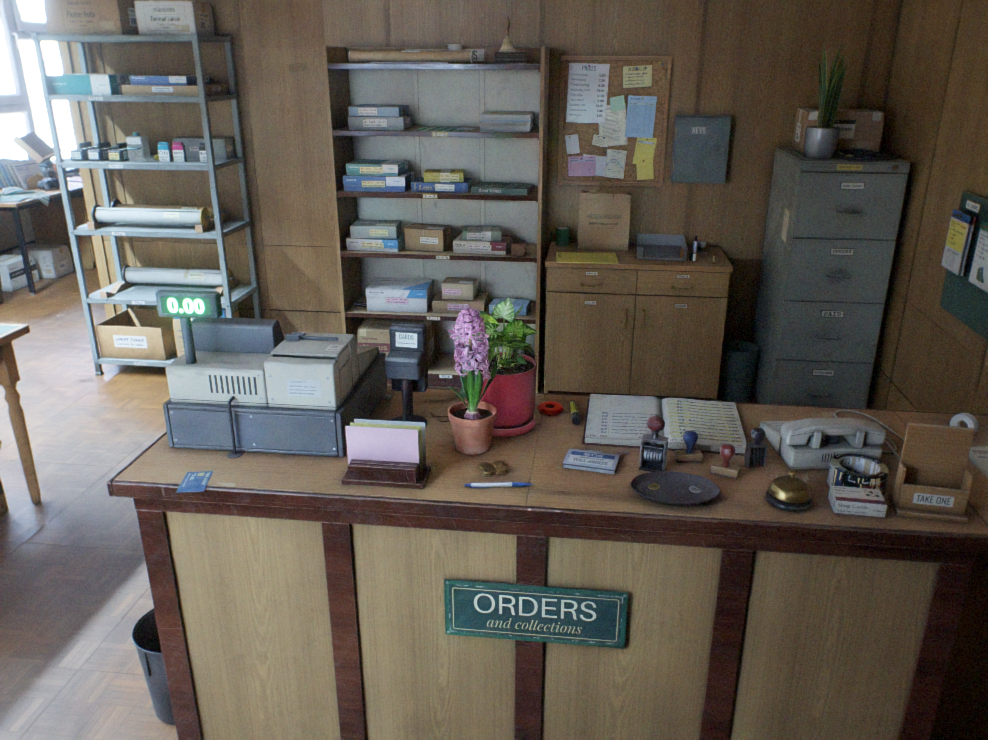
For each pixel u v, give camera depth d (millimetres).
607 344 4266
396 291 4463
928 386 3461
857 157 3675
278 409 1742
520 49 4214
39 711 2324
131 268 4785
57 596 2818
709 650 1686
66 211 4423
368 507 1608
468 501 1591
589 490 1632
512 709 1804
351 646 1781
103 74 4274
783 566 1595
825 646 1650
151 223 4478
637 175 4395
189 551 1750
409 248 4410
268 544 1720
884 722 1700
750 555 1584
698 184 4393
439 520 1635
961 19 3300
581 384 4364
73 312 5934
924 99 3643
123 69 4530
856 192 3710
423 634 1757
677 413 1939
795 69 4135
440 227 4396
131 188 4774
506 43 3991
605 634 1687
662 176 4381
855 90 4137
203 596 1790
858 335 3945
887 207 3718
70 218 4435
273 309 4954
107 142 4455
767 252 4346
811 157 3749
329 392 1721
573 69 4244
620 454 1780
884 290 3853
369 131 4121
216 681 1876
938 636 1601
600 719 1785
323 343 1795
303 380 1718
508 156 4433
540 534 1619
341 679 1818
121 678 2448
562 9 4160
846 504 1539
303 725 1893
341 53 4237
